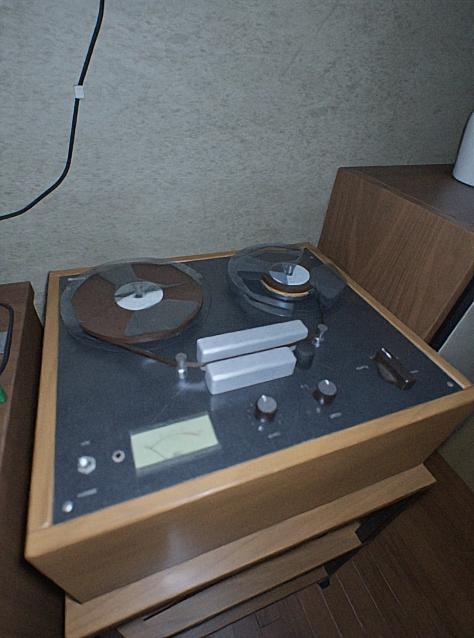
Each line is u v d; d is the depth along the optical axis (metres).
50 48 0.402
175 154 0.529
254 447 0.277
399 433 0.314
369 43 0.524
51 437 0.269
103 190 0.526
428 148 0.695
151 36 0.428
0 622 0.261
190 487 0.246
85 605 0.315
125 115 0.472
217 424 0.292
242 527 0.331
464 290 0.428
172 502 0.237
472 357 0.527
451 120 0.671
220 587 0.529
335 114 0.579
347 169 0.559
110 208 0.547
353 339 0.394
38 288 0.592
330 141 0.608
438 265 0.427
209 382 0.309
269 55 0.487
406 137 0.659
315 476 0.308
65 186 0.503
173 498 0.240
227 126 0.529
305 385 0.333
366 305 0.450
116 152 0.498
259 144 0.566
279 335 0.345
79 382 0.316
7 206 0.493
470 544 0.898
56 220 0.530
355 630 0.746
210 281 0.469
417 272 0.458
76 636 0.299
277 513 0.343
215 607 0.510
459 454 1.032
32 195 0.496
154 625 0.489
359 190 0.533
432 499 0.985
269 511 0.328
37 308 0.616
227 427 0.290
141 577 0.319
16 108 0.427
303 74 0.520
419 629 0.755
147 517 0.232
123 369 0.332
